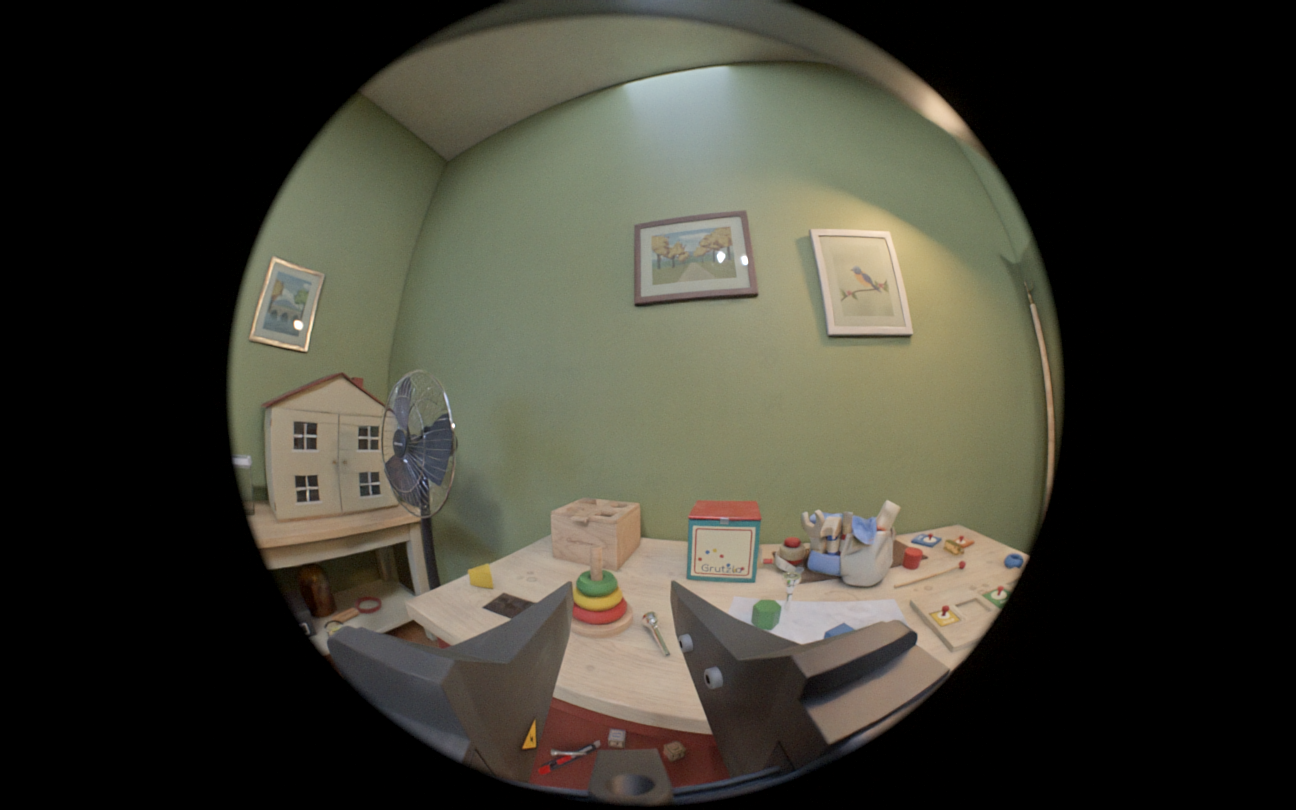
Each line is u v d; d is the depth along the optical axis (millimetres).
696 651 69
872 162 706
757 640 55
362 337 1123
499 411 1005
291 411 583
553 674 64
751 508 586
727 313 814
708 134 901
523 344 1005
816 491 691
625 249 932
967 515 525
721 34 757
